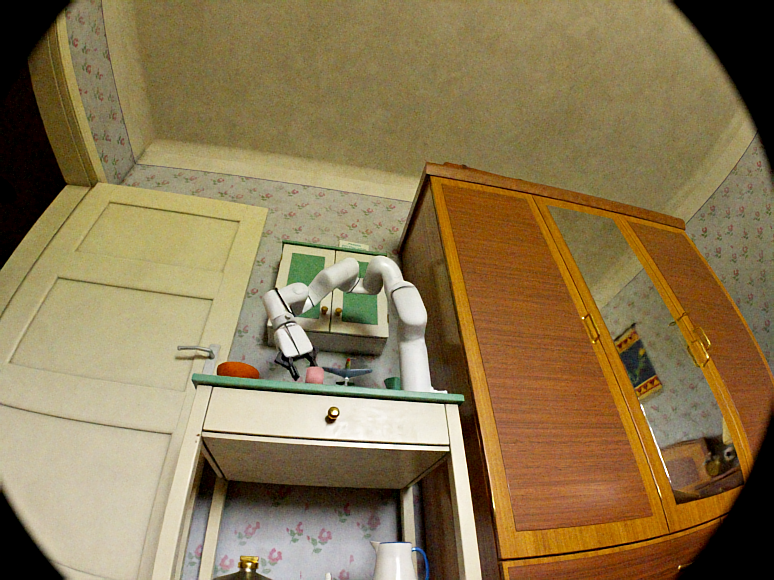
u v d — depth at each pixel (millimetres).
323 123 2412
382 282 1430
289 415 924
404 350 1180
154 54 2011
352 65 2127
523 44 2015
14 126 2241
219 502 1181
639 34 1903
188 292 1625
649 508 922
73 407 1198
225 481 1227
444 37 2002
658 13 1778
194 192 2255
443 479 1200
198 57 2049
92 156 1821
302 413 933
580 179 2745
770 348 1947
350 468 1085
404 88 2238
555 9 1852
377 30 1975
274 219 2234
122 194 1907
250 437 881
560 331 1294
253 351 1649
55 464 1079
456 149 2567
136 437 1215
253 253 1862
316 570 1166
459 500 869
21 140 2341
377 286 1434
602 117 2347
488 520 881
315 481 1227
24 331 1315
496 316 1279
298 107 2323
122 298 1539
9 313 1331
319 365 1668
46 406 1169
